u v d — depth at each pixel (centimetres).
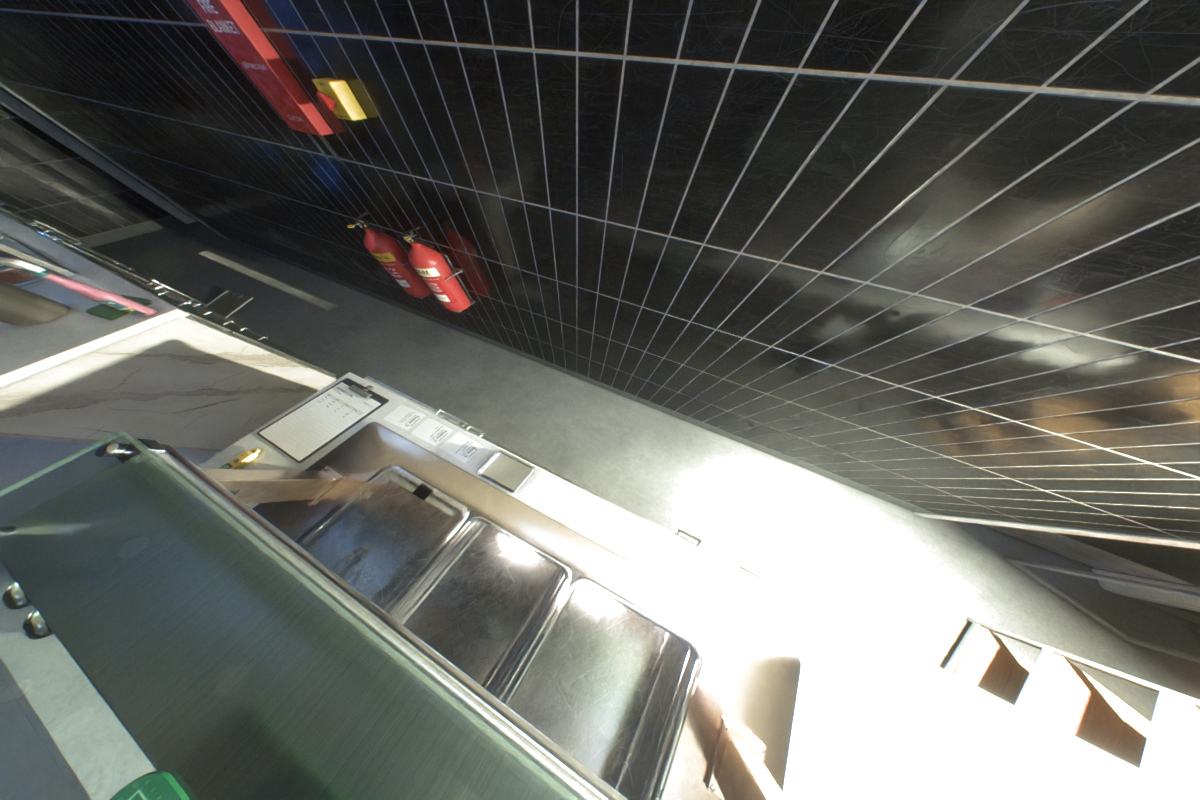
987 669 104.0
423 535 58.8
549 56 46.5
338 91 67.0
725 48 37.7
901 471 113.8
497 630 56.7
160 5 71.3
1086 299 44.1
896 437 95.7
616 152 55.0
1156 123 29.6
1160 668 109.8
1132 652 112.5
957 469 96.6
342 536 58.3
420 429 74.6
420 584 55.6
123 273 148.6
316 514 61.0
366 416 76.2
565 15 41.5
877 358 70.8
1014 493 94.6
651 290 84.7
